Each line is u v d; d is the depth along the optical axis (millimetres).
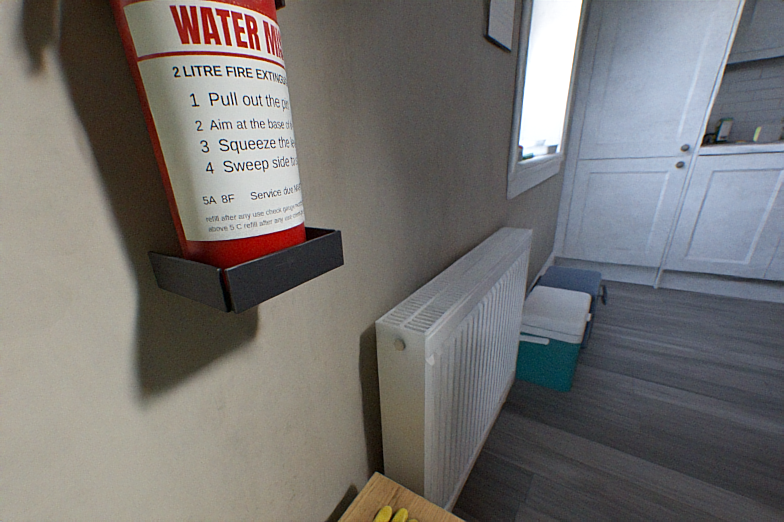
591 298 1642
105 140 271
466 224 975
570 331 1361
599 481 1088
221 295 250
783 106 2194
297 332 489
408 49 590
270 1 244
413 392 596
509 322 1068
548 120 2013
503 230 1130
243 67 230
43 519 284
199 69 219
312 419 553
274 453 494
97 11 256
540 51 1922
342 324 574
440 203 807
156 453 350
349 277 567
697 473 1097
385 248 643
